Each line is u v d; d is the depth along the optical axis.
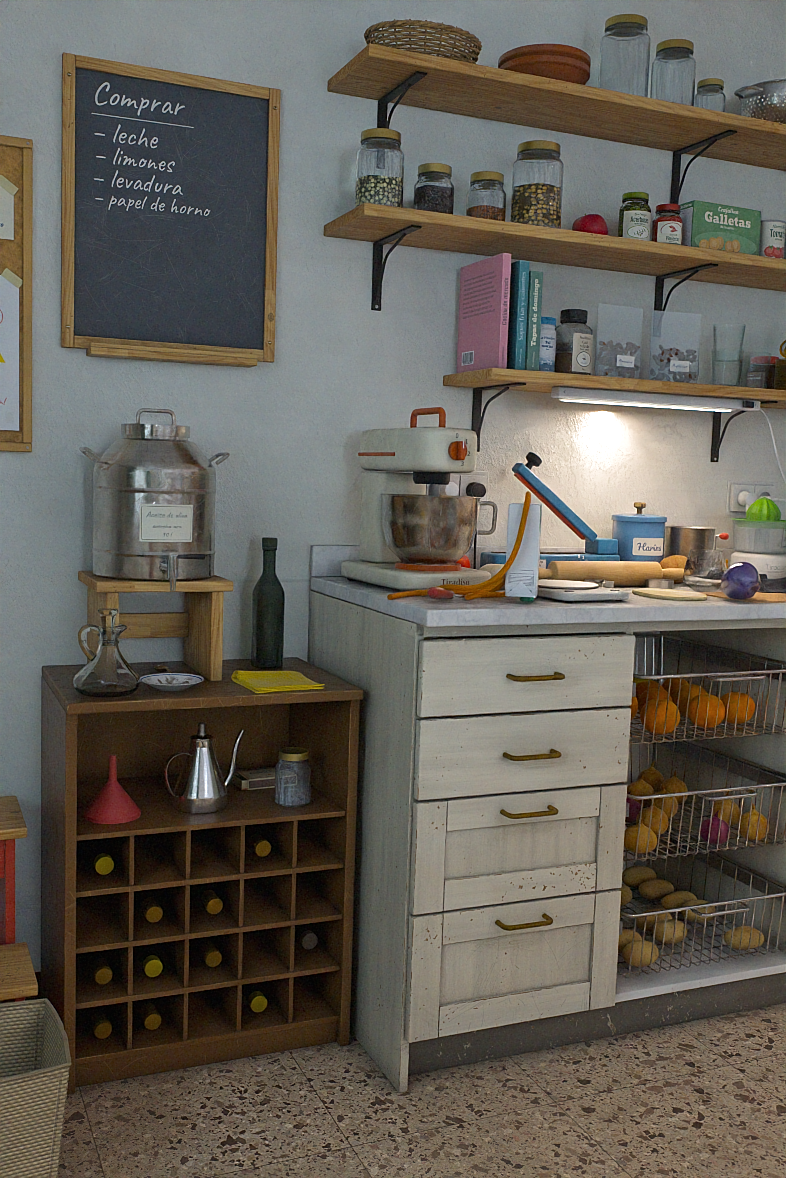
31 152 2.190
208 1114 1.996
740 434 2.942
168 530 2.132
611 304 2.750
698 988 2.402
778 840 2.502
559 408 2.724
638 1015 2.347
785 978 2.496
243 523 2.449
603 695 2.143
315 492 2.505
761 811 2.551
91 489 2.316
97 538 2.172
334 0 2.406
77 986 2.110
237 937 2.163
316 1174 1.835
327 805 2.241
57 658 2.325
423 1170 1.855
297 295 2.442
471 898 2.078
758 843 2.561
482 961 2.111
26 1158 1.630
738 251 2.698
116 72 2.233
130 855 2.056
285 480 2.475
